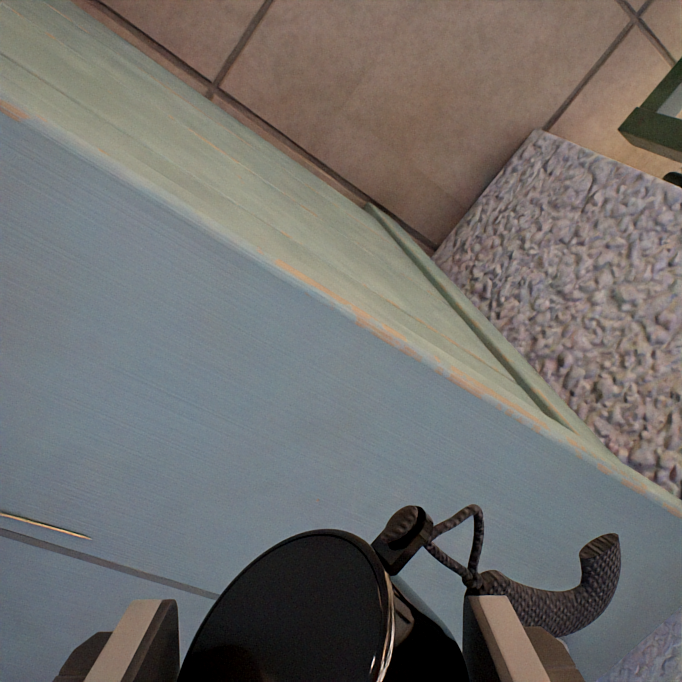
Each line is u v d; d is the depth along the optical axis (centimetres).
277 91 67.2
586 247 59.7
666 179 64.0
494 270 69.0
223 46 64.0
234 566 24.6
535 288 62.6
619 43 73.4
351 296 21.6
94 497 21.5
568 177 66.4
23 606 23.1
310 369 21.1
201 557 23.9
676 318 48.7
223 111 60.7
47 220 16.9
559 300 59.3
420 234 79.1
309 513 24.1
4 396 19.0
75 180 16.6
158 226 17.7
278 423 21.8
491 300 67.0
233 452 22.0
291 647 10.0
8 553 21.8
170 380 20.1
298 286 19.6
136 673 8.9
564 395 53.7
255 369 20.6
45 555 22.2
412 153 73.8
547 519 27.6
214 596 25.1
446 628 11.1
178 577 24.1
